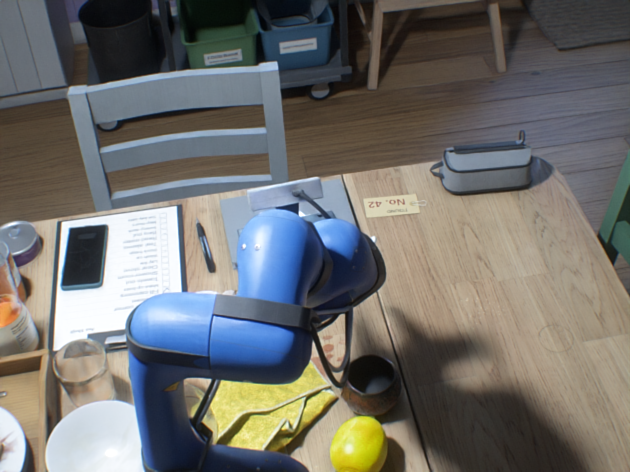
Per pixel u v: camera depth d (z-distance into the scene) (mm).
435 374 1341
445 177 1613
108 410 1241
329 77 2941
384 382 1321
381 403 1256
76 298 1479
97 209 1806
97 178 1762
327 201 1596
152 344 821
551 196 1609
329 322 1068
